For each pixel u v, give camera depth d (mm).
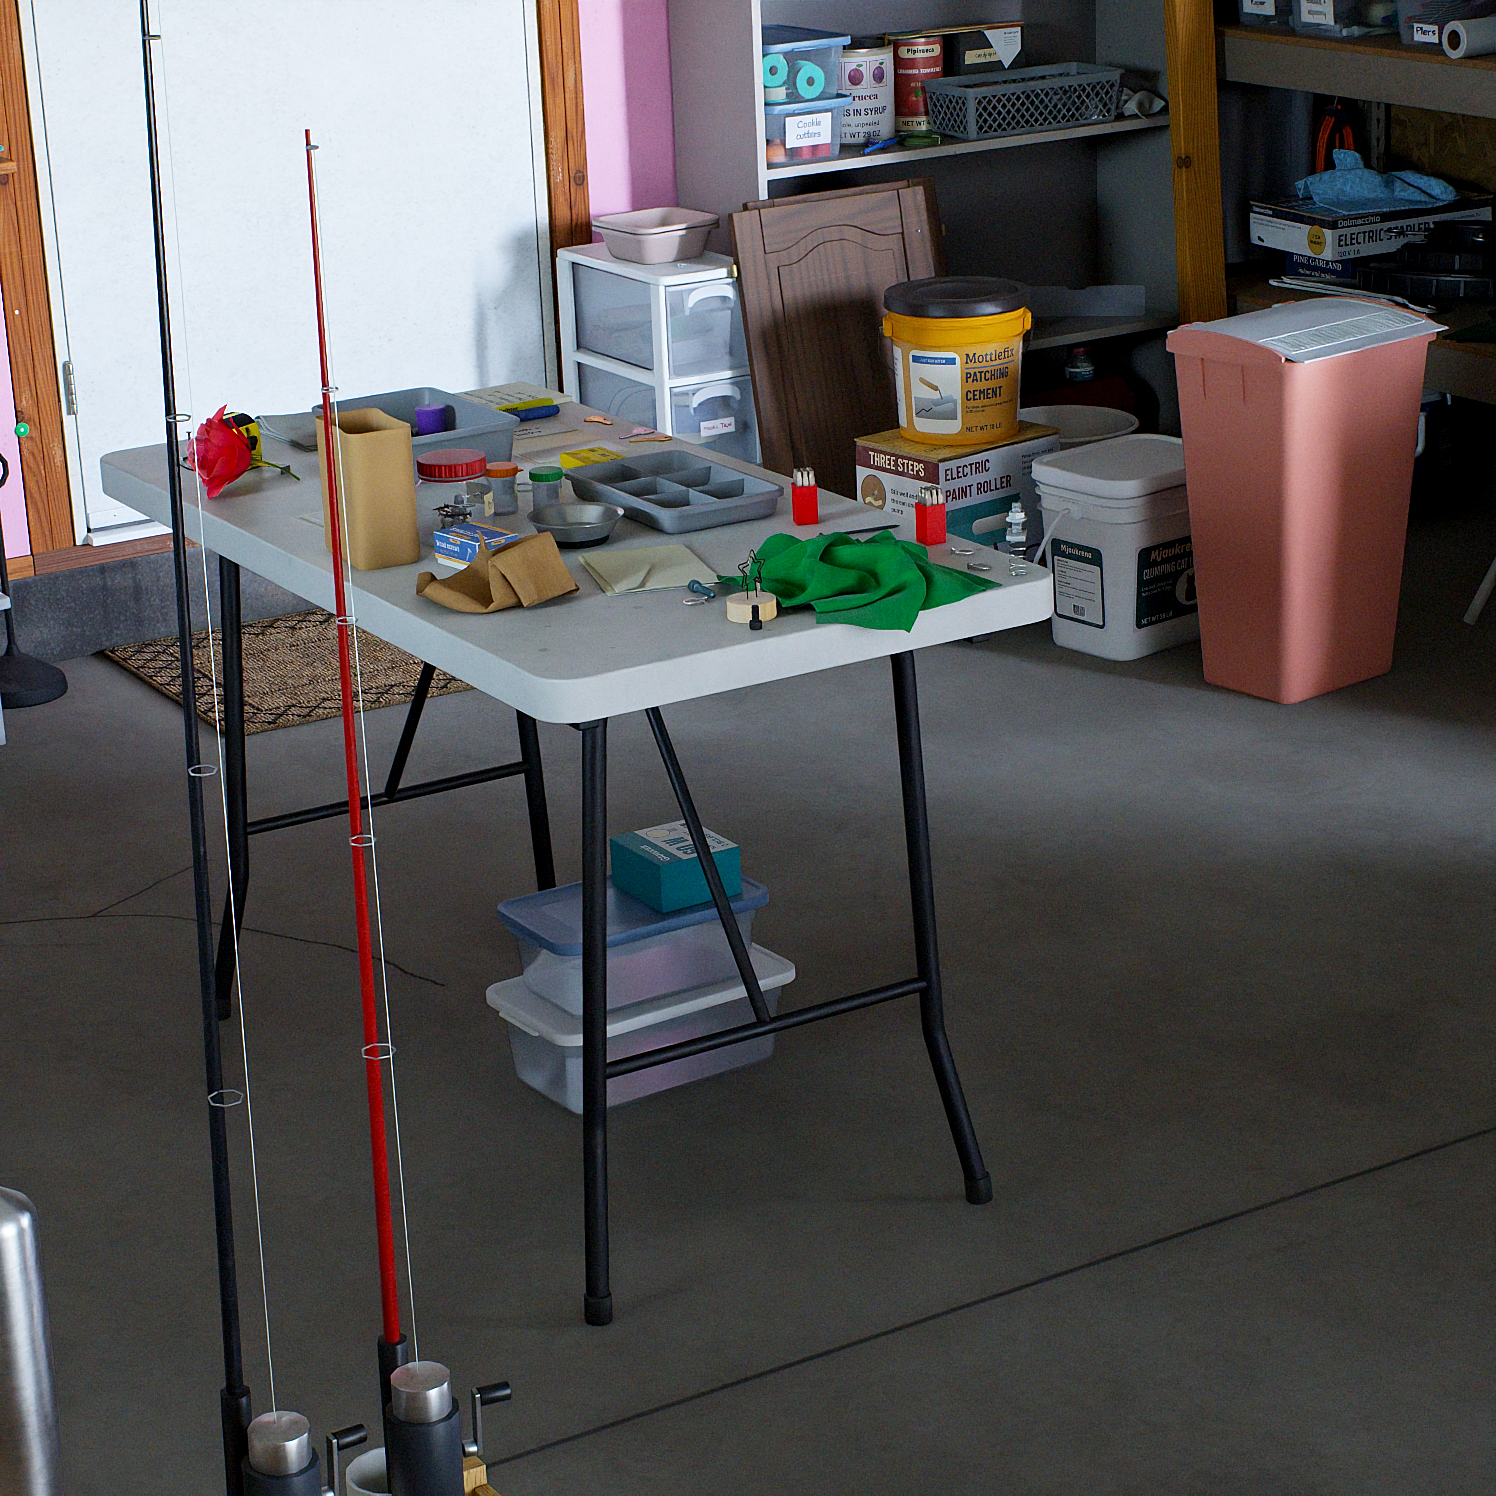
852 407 6152
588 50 6254
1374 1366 3452
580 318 6331
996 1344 3528
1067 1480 3268
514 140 6219
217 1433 3420
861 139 6397
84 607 6013
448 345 6255
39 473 5906
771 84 6201
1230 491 5442
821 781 5234
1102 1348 3510
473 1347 3568
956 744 5376
